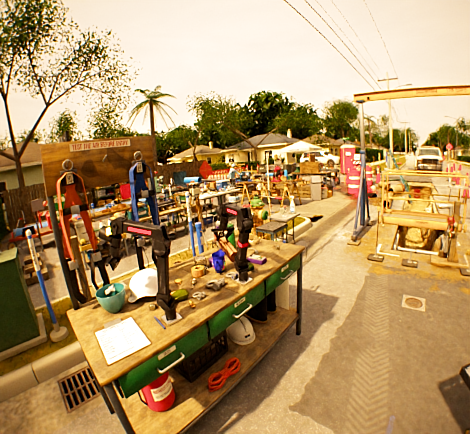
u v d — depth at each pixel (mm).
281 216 3971
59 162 1119
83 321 1137
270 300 2137
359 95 4232
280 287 2395
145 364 924
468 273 2502
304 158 25874
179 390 1391
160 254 1053
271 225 3693
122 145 1407
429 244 5300
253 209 4330
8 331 1628
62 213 1086
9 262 1666
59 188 1072
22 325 1743
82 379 1774
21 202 8333
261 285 1562
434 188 10119
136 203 1492
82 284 2412
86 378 1806
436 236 4684
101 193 10845
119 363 863
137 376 892
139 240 1486
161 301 1107
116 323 1125
